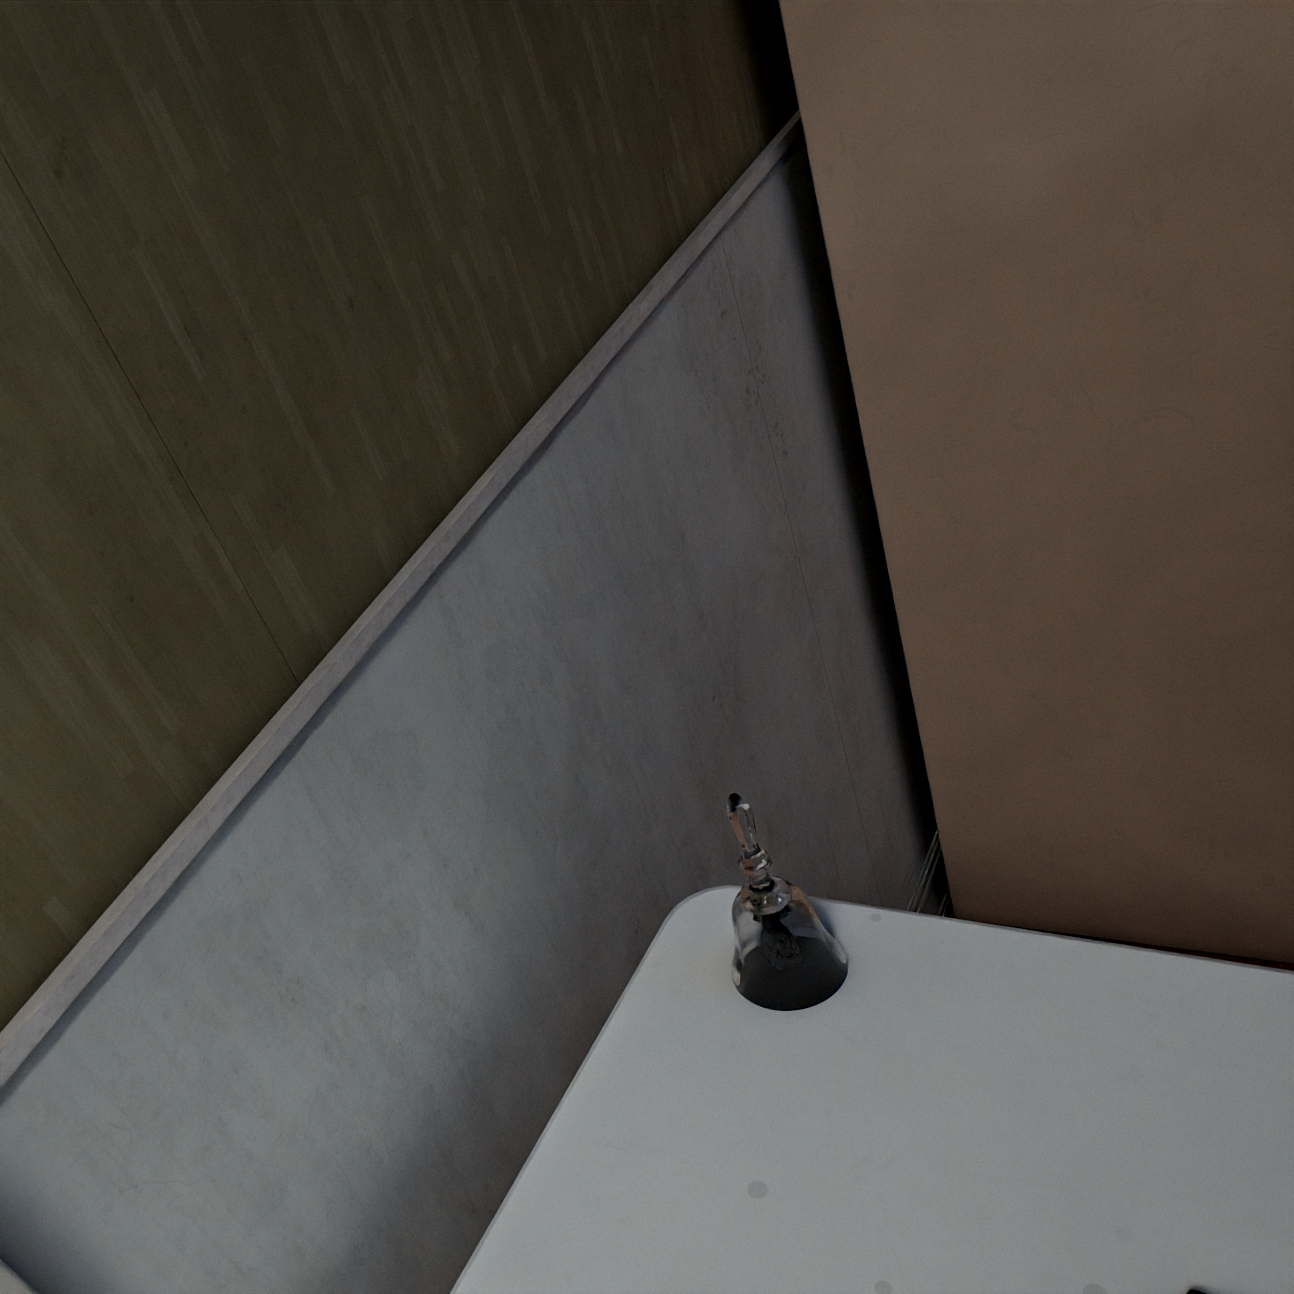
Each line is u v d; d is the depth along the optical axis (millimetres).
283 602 600
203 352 548
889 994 642
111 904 532
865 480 1197
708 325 912
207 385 552
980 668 1218
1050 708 1204
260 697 593
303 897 616
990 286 963
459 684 705
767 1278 555
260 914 593
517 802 761
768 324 994
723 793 997
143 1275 553
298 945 616
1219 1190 495
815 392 1081
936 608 1198
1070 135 863
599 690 829
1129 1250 494
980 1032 600
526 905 779
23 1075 495
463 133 680
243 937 586
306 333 598
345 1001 648
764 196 969
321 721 616
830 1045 635
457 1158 741
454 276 684
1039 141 876
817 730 1149
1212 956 1300
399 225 645
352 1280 671
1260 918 1235
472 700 716
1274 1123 505
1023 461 1046
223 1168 587
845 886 1244
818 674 1140
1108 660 1131
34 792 498
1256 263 853
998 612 1162
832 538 1141
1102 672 1144
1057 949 615
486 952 748
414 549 676
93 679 516
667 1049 683
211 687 568
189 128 533
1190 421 949
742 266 948
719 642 969
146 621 535
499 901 754
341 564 630
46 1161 507
